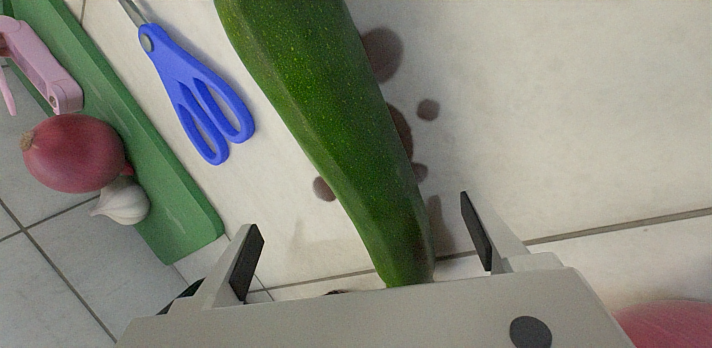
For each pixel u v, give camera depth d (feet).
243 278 0.371
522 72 0.420
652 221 0.419
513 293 0.198
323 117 0.441
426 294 0.211
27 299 1.230
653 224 0.420
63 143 0.921
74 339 1.278
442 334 0.187
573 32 0.375
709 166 0.366
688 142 0.366
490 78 0.444
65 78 1.064
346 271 0.823
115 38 0.904
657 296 0.457
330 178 0.500
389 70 0.515
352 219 0.544
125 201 1.143
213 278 0.348
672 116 0.363
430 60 0.475
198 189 1.037
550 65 0.401
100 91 1.024
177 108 0.836
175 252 1.337
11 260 1.234
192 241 1.184
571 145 0.428
